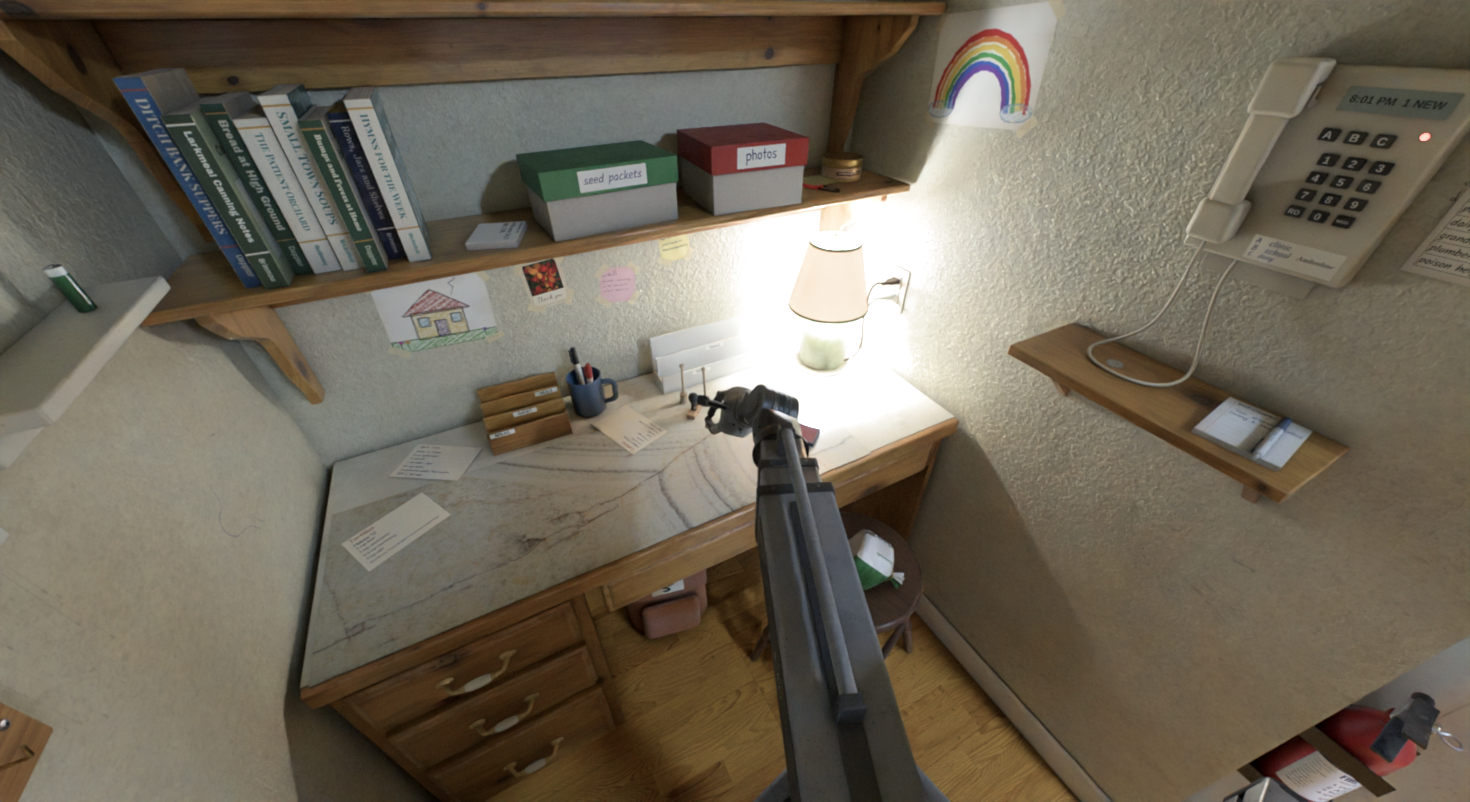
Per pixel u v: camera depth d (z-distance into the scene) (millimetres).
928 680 1429
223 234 665
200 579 628
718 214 958
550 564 877
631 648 1506
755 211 982
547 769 1264
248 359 913
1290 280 645
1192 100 682
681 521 951
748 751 1293
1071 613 1091
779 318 1480
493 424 1100
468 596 829
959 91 974
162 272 748
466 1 629
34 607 430
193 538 638
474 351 1109
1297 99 551
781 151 935
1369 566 659
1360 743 757
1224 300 712
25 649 414
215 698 592
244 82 725
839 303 1203
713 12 764
